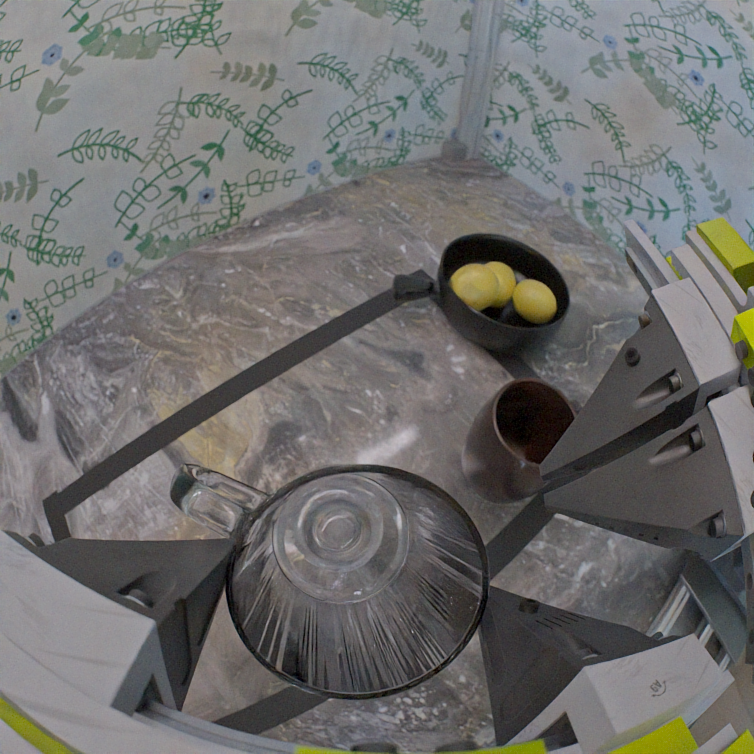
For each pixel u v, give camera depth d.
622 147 0.436
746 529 0.054
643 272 0.132
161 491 0.339
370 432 0.382
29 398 0.382
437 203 0.594
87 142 0.295
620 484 0.099
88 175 0.329
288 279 0.487
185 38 0.270
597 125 0.448
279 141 0.481
